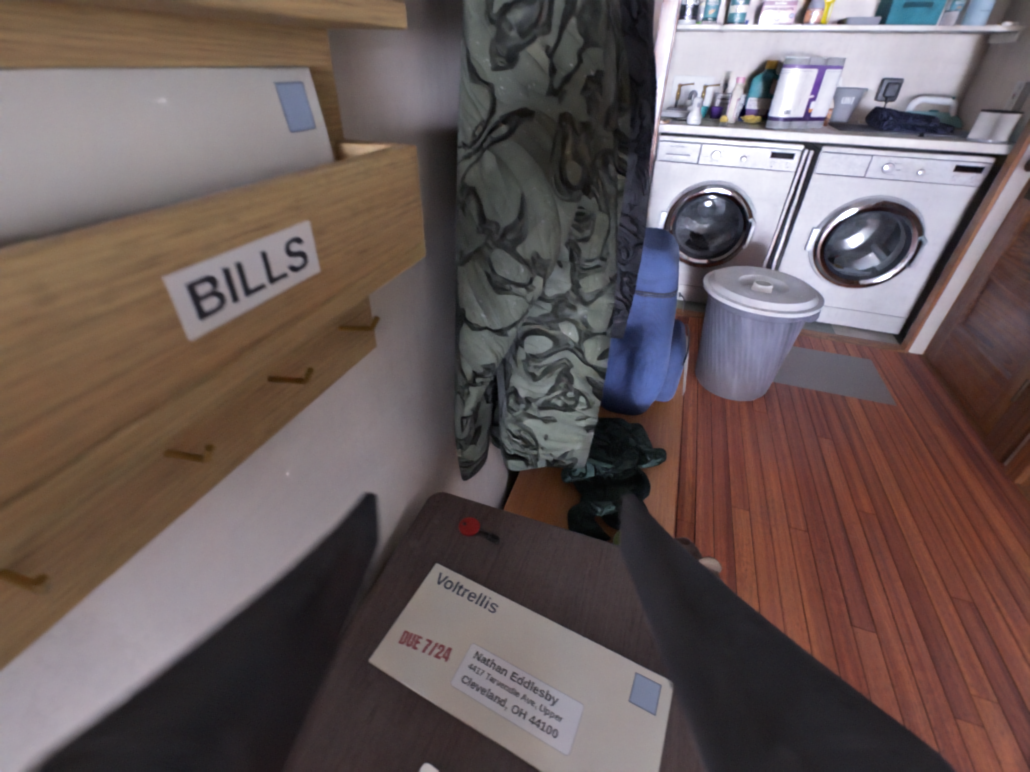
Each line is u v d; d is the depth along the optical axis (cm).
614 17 35.6
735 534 145.7
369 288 27.8
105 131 17.8
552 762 34.4
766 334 180.0
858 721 5.5
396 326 44.5
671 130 235.2
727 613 7.3
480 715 36.8
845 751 5.1
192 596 28.1
